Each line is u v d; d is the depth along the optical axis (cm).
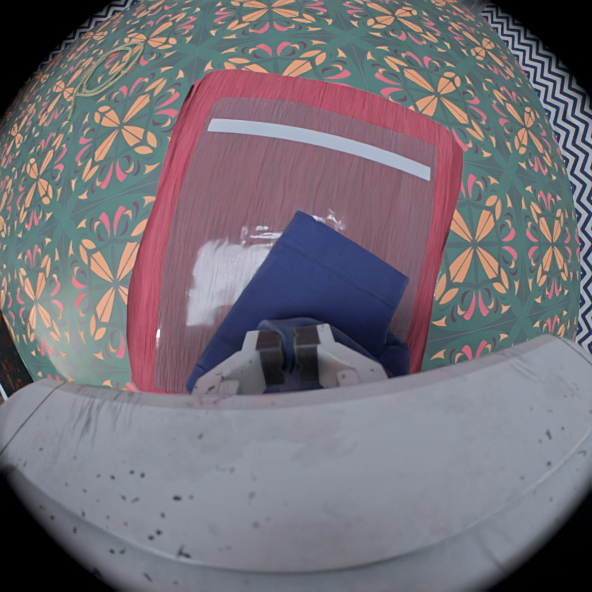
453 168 16.1
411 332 17.2
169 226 15.6
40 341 18.1
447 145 15.6
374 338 16.0
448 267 19.0
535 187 18.4
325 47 15.9
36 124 13.9
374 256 15.7
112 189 16.9
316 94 14.8
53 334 18.2
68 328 18.2
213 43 15.2
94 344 18.5
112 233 17.5
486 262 19.2
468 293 19.4
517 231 18.9
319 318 16.0
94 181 16.6
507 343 20.3
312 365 8.5
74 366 18.7
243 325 15.8
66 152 15.7
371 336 16.0
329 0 14.4
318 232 15.3
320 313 16.0
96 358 18.7
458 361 20.2
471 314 19.7
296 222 15.2
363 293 15.9
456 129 17.5
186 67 15.6
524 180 18.3
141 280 16.0
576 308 20.8
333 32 15.6
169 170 15.1
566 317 20.8
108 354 18.7
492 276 19.4
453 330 19.7
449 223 16.7
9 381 13.7
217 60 15.7
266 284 15.6
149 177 17.1
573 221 19.2
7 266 16.5
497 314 19.9
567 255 19.7
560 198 18.7
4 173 14.1
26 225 16.3
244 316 15.8
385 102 15.0
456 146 15.8
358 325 16.1
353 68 16.4
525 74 15.8
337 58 16.2
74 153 15.9
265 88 14.6
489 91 16.7
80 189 16.6
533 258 19.4
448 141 15.5
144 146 16.6
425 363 20.0
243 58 15.8
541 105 16.7
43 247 16.9
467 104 17.1
